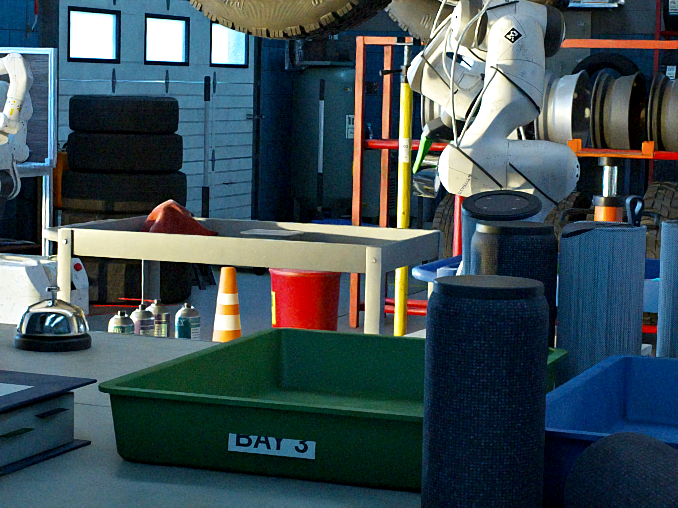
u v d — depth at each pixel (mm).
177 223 4442
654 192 8475
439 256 4298
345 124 14974
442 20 6368
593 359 1623
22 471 1321
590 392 1445
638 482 1019
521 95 3194
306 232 4433
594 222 1684
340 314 9568
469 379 1140
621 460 1059
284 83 15321
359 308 9098
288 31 4754
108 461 1362
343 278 11310
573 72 15383
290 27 4746
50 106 9159
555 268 1648
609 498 1037
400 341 1644
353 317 9063
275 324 7536
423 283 11138
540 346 1153
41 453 1371
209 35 13765
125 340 1985
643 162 15617
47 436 1380
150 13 12833
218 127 14014
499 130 3189
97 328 8821
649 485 1006
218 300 7543
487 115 3197
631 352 1631
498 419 1141
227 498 1252
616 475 1047
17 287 8116
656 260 3935
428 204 16023
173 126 9834
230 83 14179
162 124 9734
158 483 1293
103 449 1405
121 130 9630
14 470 1319
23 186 11163
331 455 1297
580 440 1220
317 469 1304
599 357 1622
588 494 1068
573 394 1394
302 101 14991
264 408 1309
